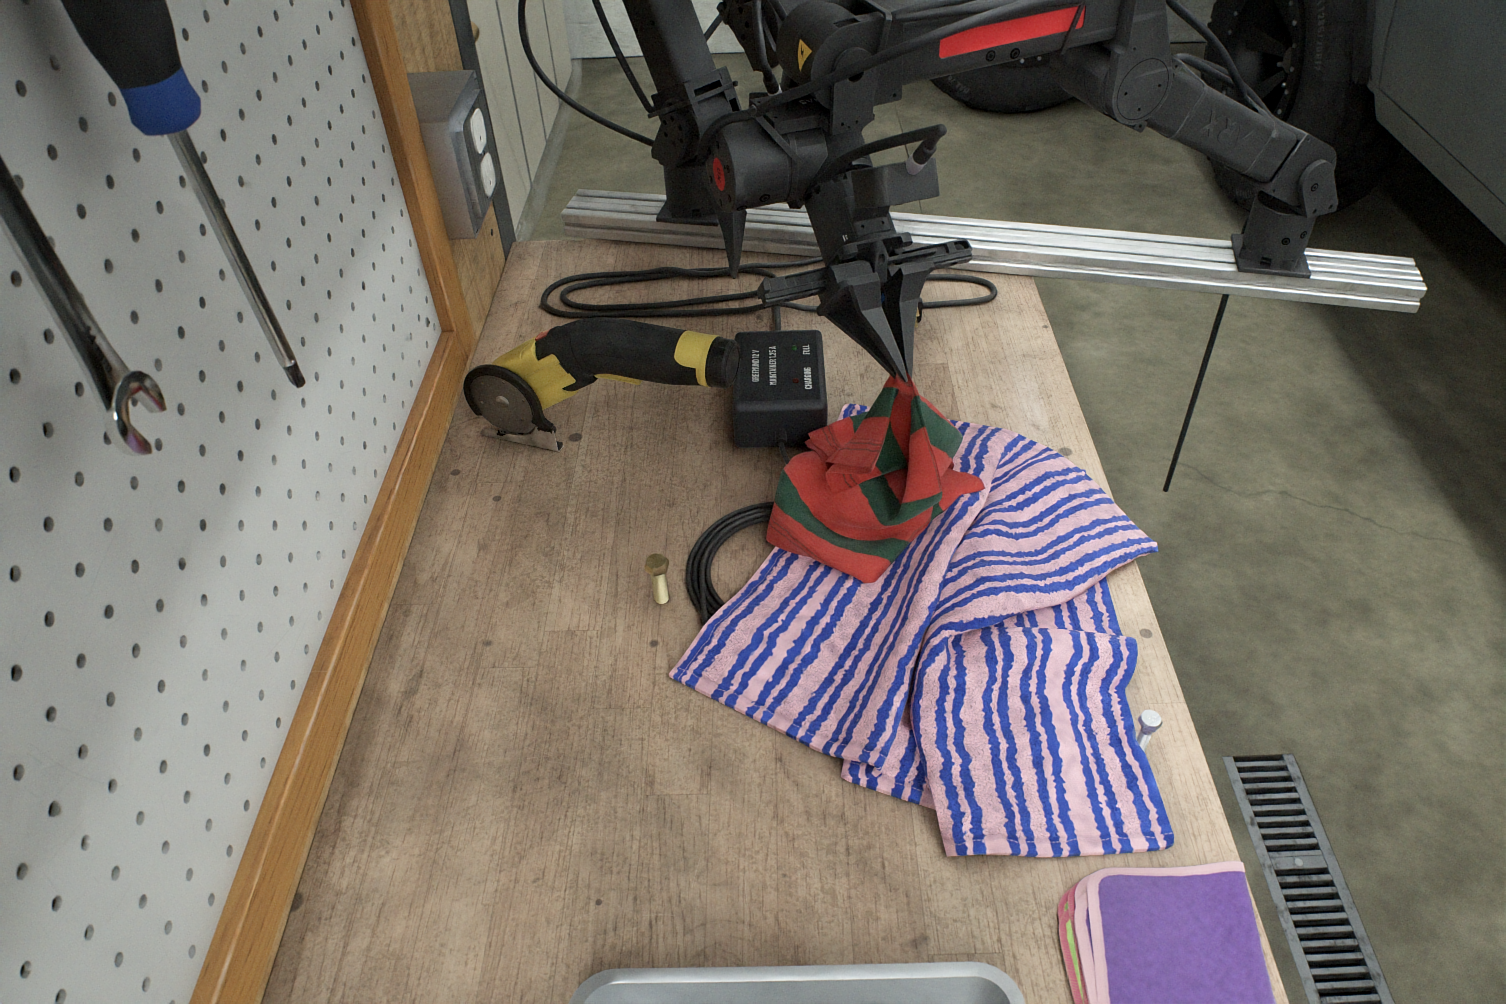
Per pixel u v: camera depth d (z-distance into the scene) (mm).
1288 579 1956
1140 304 2650
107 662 416
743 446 895
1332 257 1050
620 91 3766
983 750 652
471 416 945
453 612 774
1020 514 809
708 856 626
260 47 553
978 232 1100
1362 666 1802
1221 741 1702
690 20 1021
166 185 465
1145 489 2149
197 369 489
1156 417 2318
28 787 367
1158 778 654
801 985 524
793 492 805
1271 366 2444
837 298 743
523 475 884
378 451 713
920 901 601
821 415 872
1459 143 1932
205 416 495
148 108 390
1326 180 943
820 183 744
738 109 1064
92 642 407
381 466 718
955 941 583
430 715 707
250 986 494
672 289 1091
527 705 711
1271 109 2928
